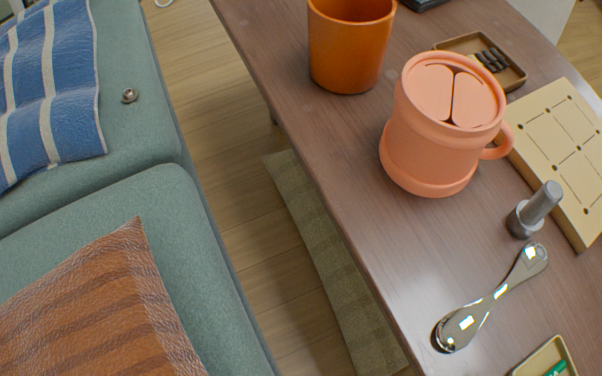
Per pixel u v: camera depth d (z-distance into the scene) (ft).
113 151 1.641
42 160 1.555
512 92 1.333
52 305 0.989
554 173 1.093
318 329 1.888
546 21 2.338
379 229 1.070
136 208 1.500
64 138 1.534
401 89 0.935
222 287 1.387
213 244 1.513
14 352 0.903
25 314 0.969
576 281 0.981
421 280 1.001
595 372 0.831
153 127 1.704
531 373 0.856
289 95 1.298
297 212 2.050
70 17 1.768
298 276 2.019
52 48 1.650
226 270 1.492
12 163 1.457
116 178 1.665
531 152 1.129
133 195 1.528
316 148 1.195
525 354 0.890
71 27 1.744
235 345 1.272
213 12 3.079
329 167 1.163
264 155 2.370
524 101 1.235
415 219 1.084
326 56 1.169
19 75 1.563
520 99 1.238
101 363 0.914
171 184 1.563
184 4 3.162
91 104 1.569
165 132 1.717
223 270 1.460
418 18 1.524
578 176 1.090
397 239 1.056
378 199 1.114
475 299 0.972
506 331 0.925
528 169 1.114
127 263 1.130
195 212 1.535
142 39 2.069
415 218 1.086
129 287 1.076
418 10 1.523
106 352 0.938
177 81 2.679
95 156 1.605
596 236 0.986
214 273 1.405
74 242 1.424
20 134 1.450
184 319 1.297
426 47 1.431
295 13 1.522
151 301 1.102
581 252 1.025
